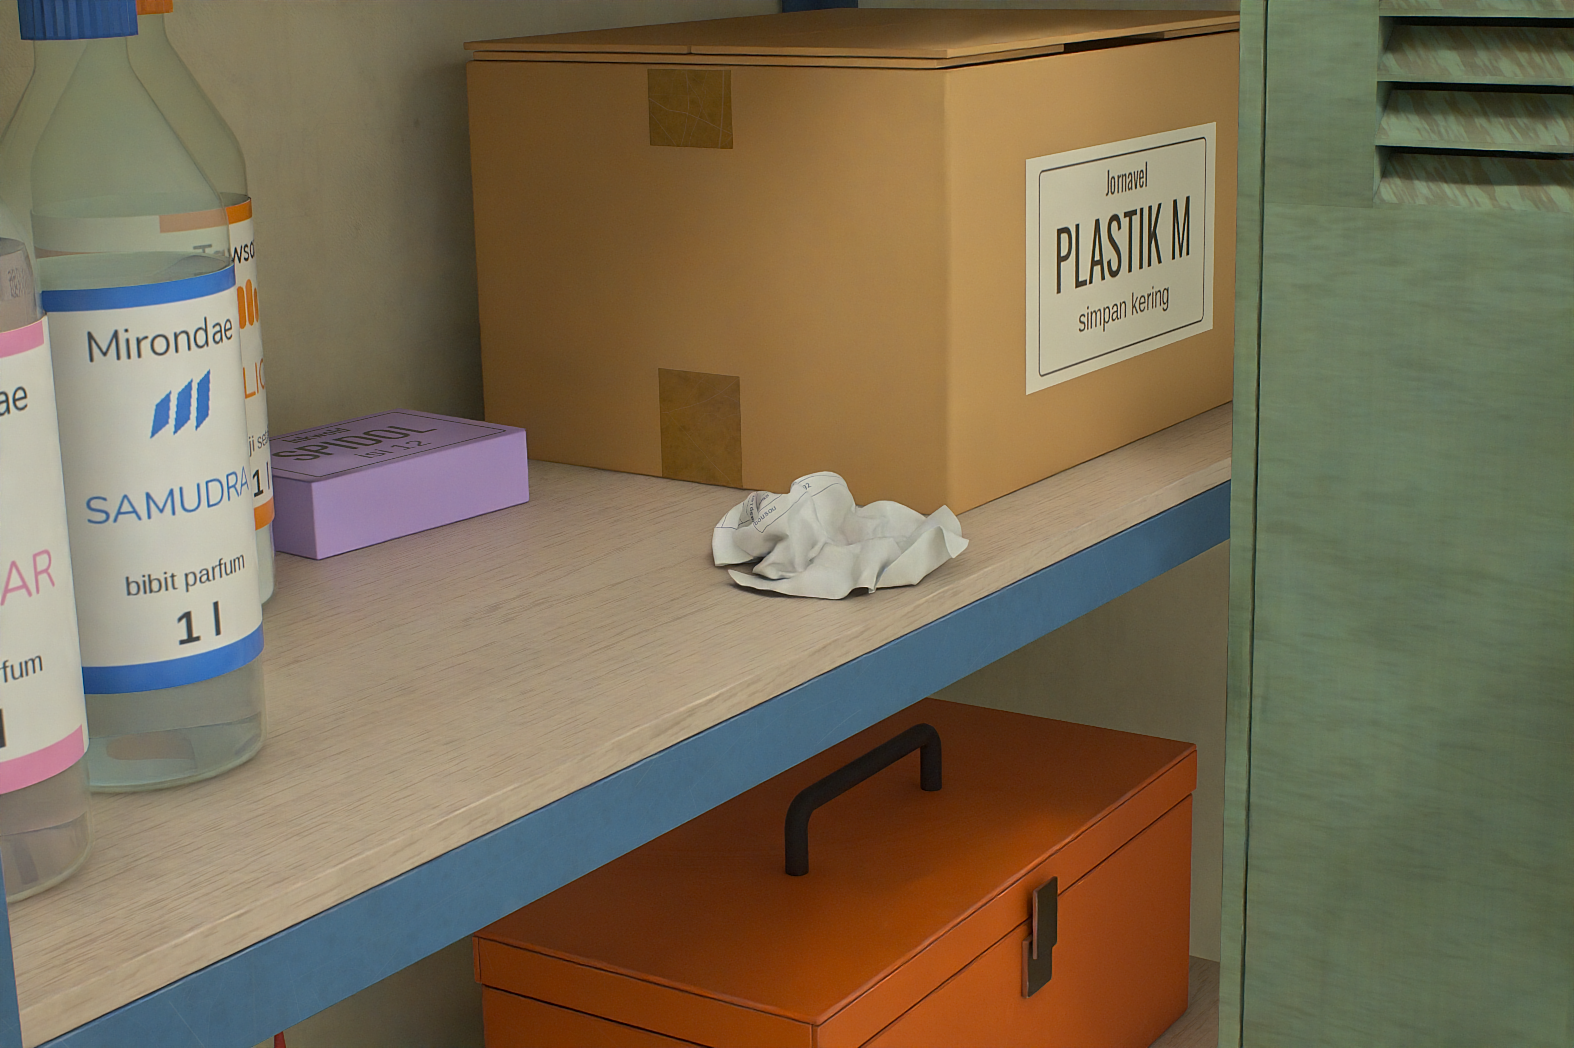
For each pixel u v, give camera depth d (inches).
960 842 50.71
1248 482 43.35
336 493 41.91
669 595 39.20
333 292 49.18
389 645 36.91
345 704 34.22
